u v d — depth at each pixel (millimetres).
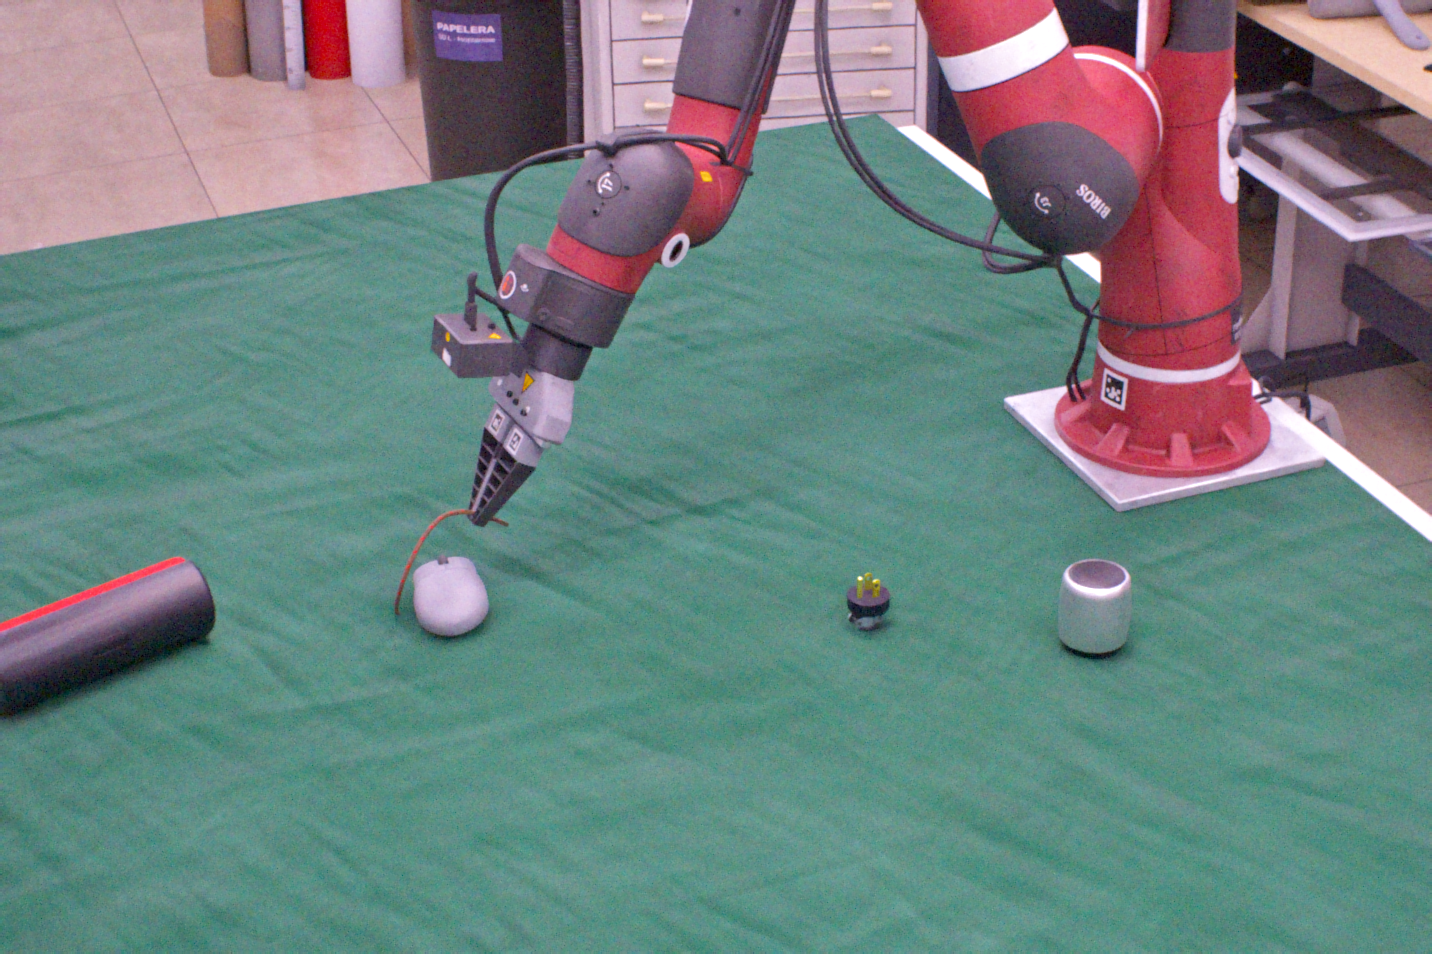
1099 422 2290
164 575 1995
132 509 2238
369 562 2146
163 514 2229
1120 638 1981
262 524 2209
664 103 3727
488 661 2002
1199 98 2121
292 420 2392
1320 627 2024
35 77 5667
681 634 2034
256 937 1688
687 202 1984
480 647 2021
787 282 2664
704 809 1817
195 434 2370
